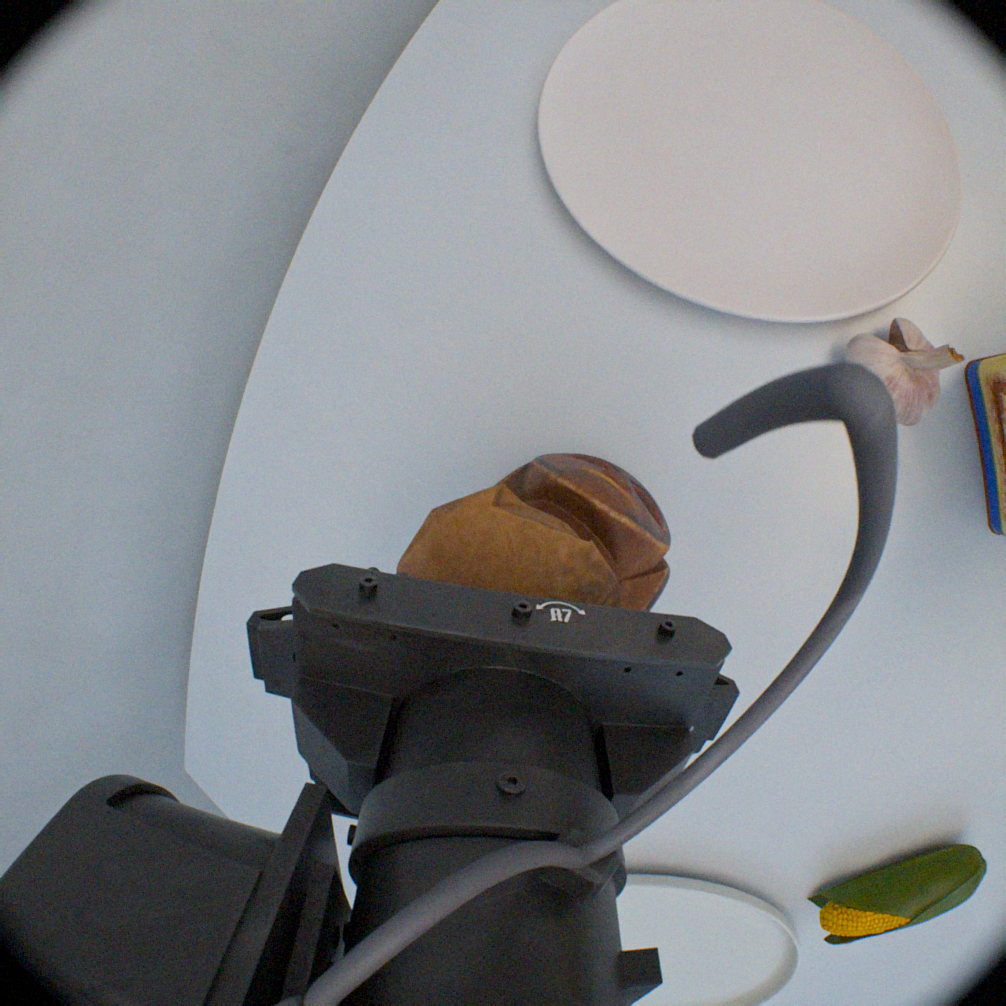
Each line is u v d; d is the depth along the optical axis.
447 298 0.328
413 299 0.338
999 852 0.204
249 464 0.421
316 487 0.392
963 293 0.201
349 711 0.126
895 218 0.202
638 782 0.119
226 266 0.391
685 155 0.245
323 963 0.063
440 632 0.116
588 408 0.304
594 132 0.261
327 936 0.068
